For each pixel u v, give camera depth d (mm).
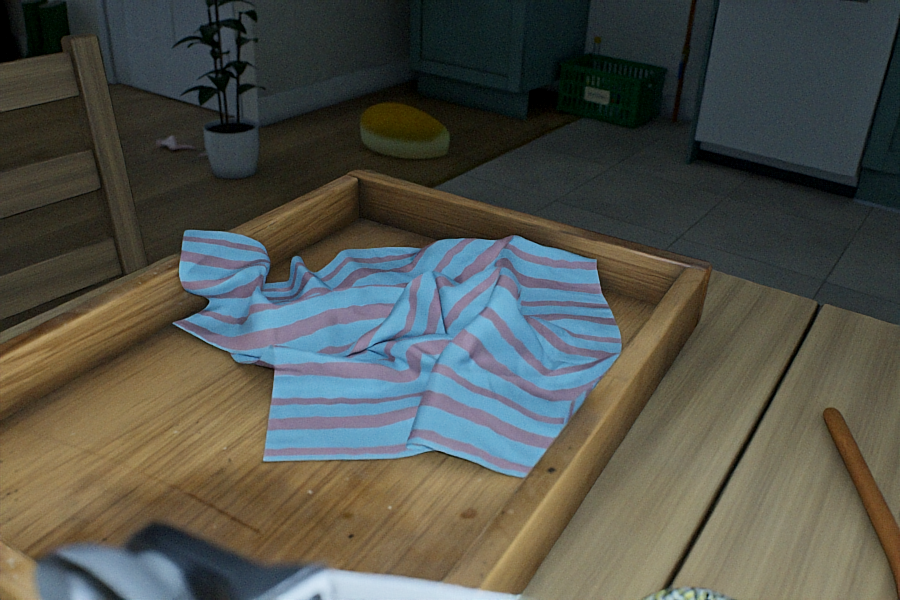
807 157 2829
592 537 410
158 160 2958
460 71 3556
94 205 2586
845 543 411
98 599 173
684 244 2488
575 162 3094
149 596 151
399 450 443
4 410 454
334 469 430
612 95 3549
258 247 587
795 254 2457
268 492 413
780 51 2744
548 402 487
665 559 399
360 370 485
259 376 501
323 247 661
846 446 464
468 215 655
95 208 2565
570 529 415
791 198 2862
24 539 377
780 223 2661
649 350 475
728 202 2803
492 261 617
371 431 456
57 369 478
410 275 621
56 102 3560
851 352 573
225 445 444
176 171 2867
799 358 564
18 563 317
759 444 480
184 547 167
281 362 472
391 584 168
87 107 902
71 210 2546
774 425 496
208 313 559
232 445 444
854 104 2669
